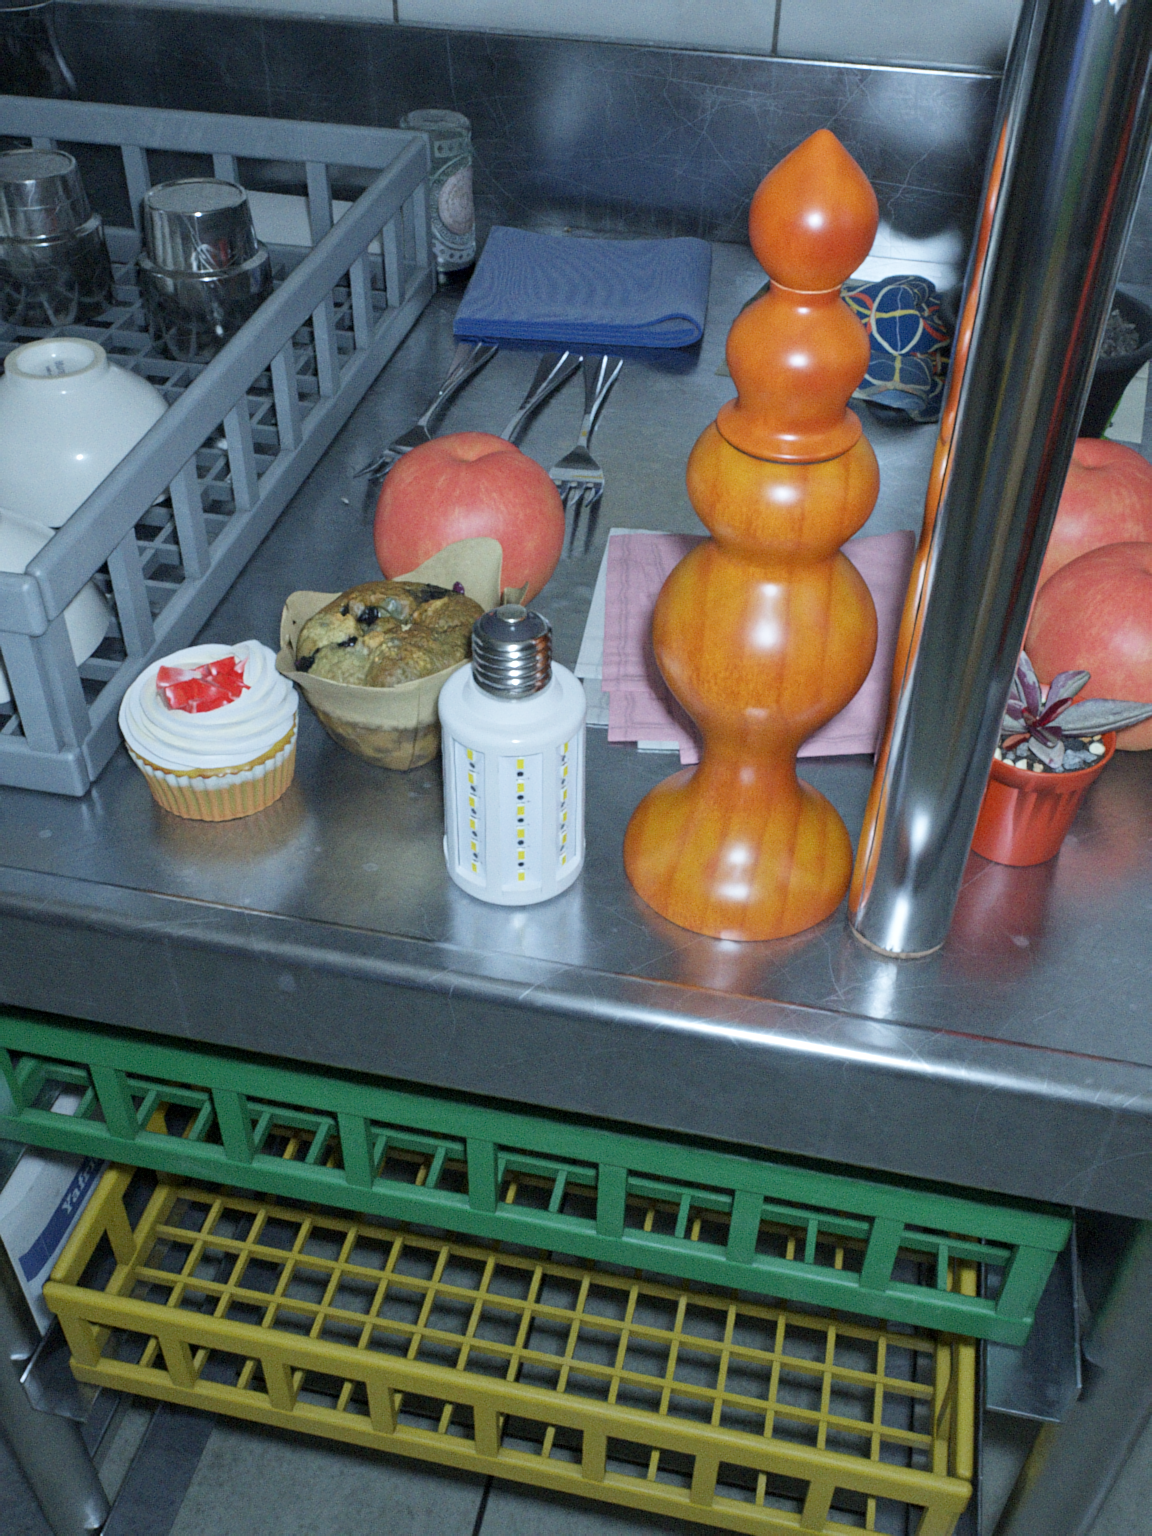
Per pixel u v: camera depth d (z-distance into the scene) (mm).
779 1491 1256
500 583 633
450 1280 1398
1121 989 513
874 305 872
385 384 850
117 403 708
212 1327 803
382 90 1008
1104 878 555
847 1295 672
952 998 509
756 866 523
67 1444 927
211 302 817
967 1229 623
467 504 619
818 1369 881
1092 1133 464
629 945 525
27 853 554
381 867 552
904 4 923
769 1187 634
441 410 827
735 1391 1321
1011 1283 642
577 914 536
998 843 553
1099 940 531
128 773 589
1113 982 516
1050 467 400
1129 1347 605
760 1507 810
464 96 999
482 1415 799
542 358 871
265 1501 1241
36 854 554
